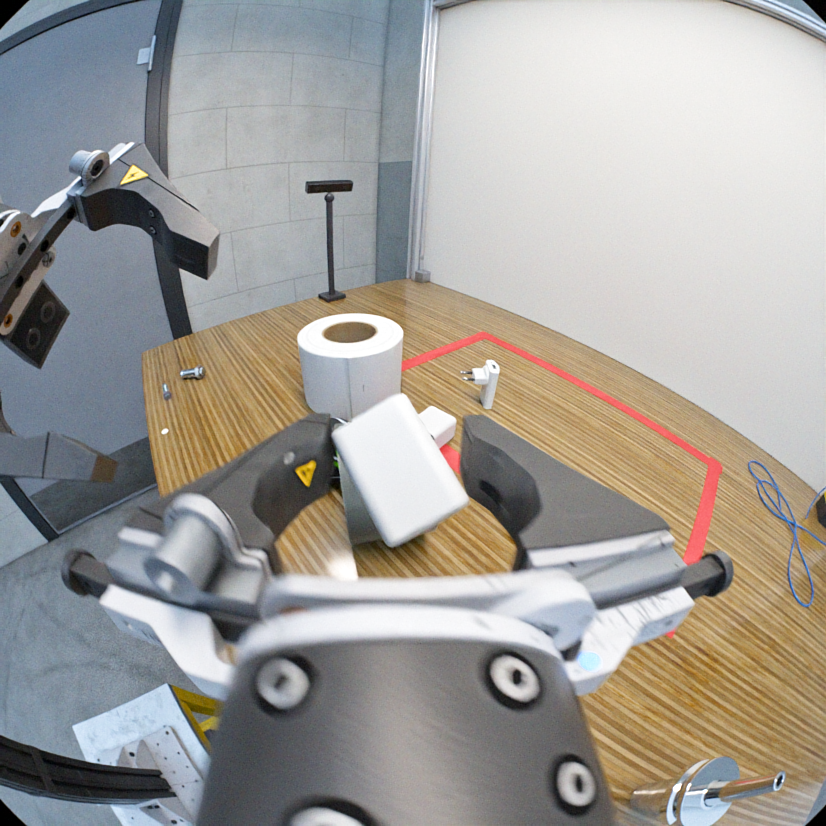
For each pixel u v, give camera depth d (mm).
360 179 1246
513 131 637
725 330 484
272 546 65
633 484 406
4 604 507
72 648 574
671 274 536
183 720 324
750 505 360
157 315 984
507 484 106
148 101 513
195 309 1086
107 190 80
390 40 837
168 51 418
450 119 738
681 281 525
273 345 668
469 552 327
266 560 62
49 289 104
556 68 458
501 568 313
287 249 1223
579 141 539
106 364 906
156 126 596
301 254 1277
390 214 1337
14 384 611
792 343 364
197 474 379
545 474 93
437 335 737
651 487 401
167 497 72
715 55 178
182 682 664
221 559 58
